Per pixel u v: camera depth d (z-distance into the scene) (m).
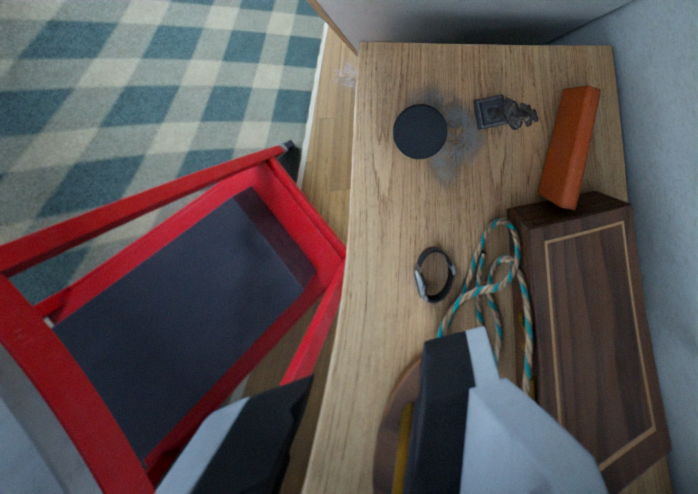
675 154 0.501
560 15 0.685
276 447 0.051
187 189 0.572
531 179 0.523
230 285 0.711
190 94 1.016
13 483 0.323
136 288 0.676
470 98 0.533
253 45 1.123
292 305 0.800
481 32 0.799
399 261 0.422
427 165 0.477
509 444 0.050
